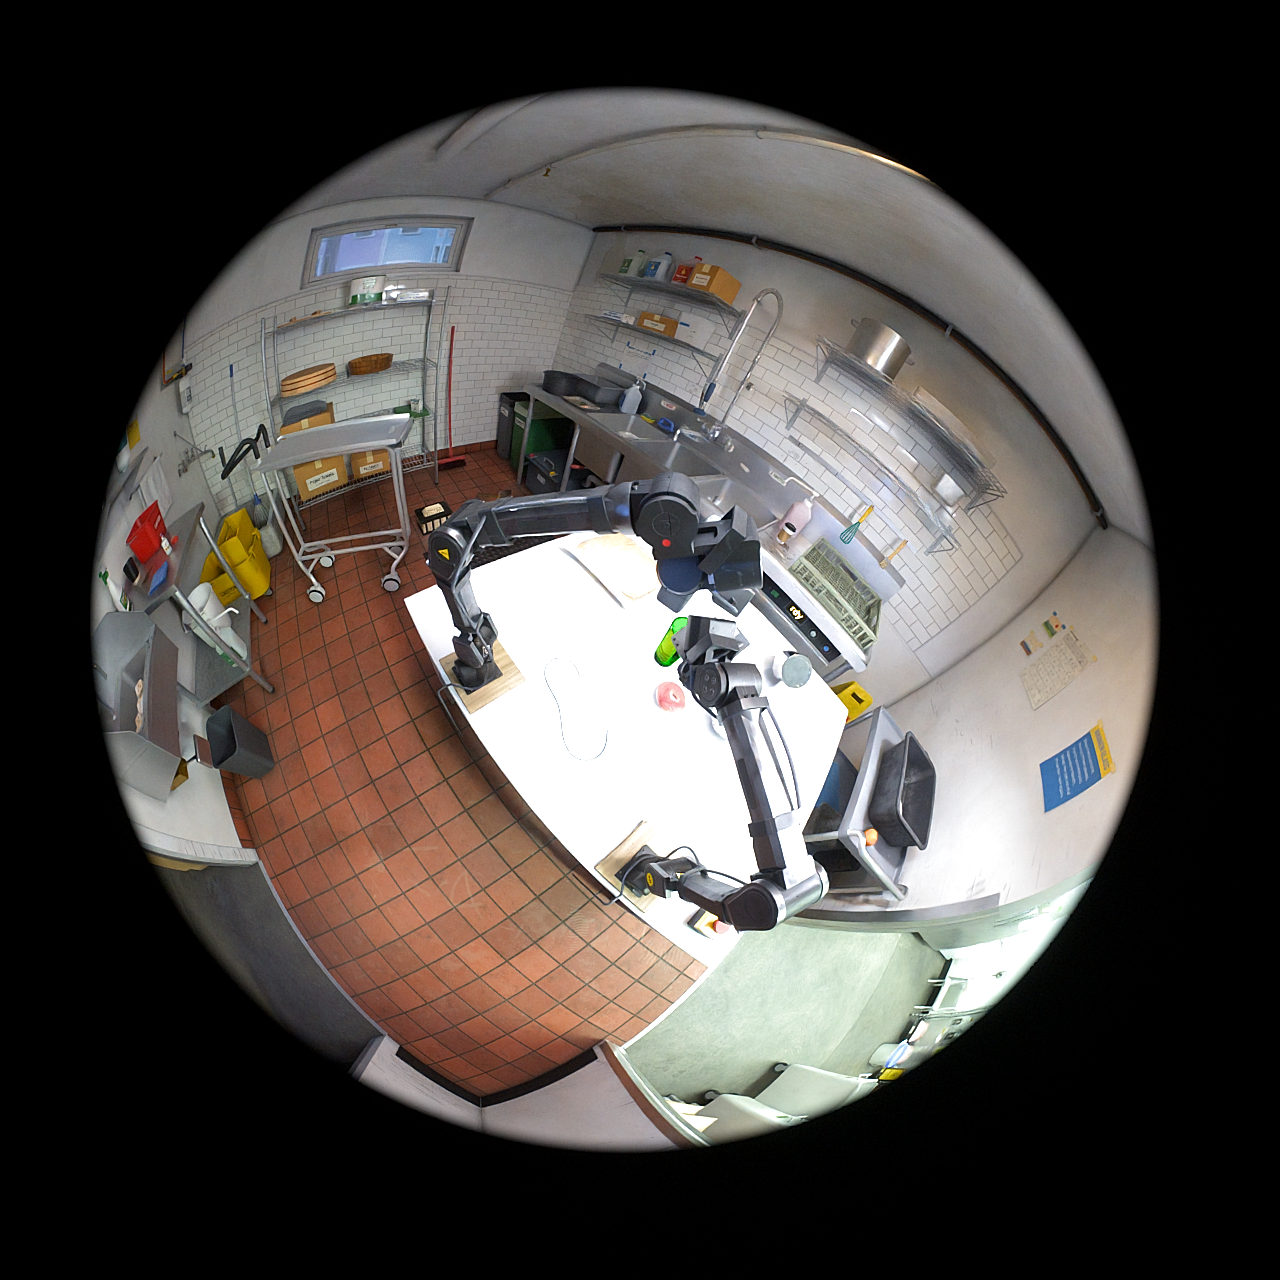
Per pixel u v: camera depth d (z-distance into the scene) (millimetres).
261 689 837
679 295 1279
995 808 375
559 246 1235
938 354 573
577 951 784
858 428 1108
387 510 1808
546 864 1008
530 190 519
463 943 662
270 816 562
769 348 1190
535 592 880
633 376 1863
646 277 1150
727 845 607
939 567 1068
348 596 1349
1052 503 397
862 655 1031
